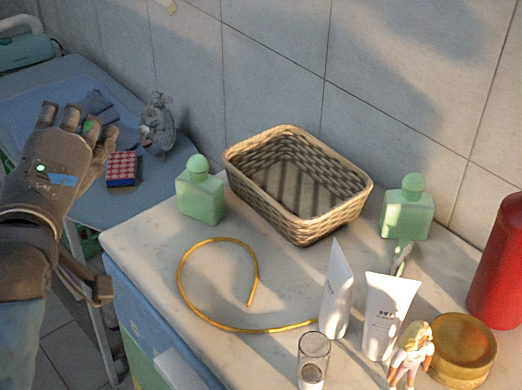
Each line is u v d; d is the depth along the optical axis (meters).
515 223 0.693
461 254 0.908
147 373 1.065
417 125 0.924
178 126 1.591
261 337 0.794
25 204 0.543
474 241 0.936
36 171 0.583
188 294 0.848
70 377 1.936
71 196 0.599
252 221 0.962
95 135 0.647
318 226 0.881
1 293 0.480
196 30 1.311
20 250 0.500
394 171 1.010
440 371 0.727
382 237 0.935
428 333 0.642
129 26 1.563
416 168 0.966
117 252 0.911
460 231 0.950
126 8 1.531
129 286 0.908
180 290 0.846
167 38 1.430
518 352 0.777
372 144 1.024
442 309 0.829
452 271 0.882
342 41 0.973
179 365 0.831
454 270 0.884
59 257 0.578
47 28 2.072
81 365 1.970
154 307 0.875
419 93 0.894
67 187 0.596
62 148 0.606
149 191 1.364
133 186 1.376
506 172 0.832
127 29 1.580
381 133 0.995
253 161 1.034
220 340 0.790
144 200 1.341
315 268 0.886
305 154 1.036
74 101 1.646
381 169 1.033
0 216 0.547
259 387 0.738
